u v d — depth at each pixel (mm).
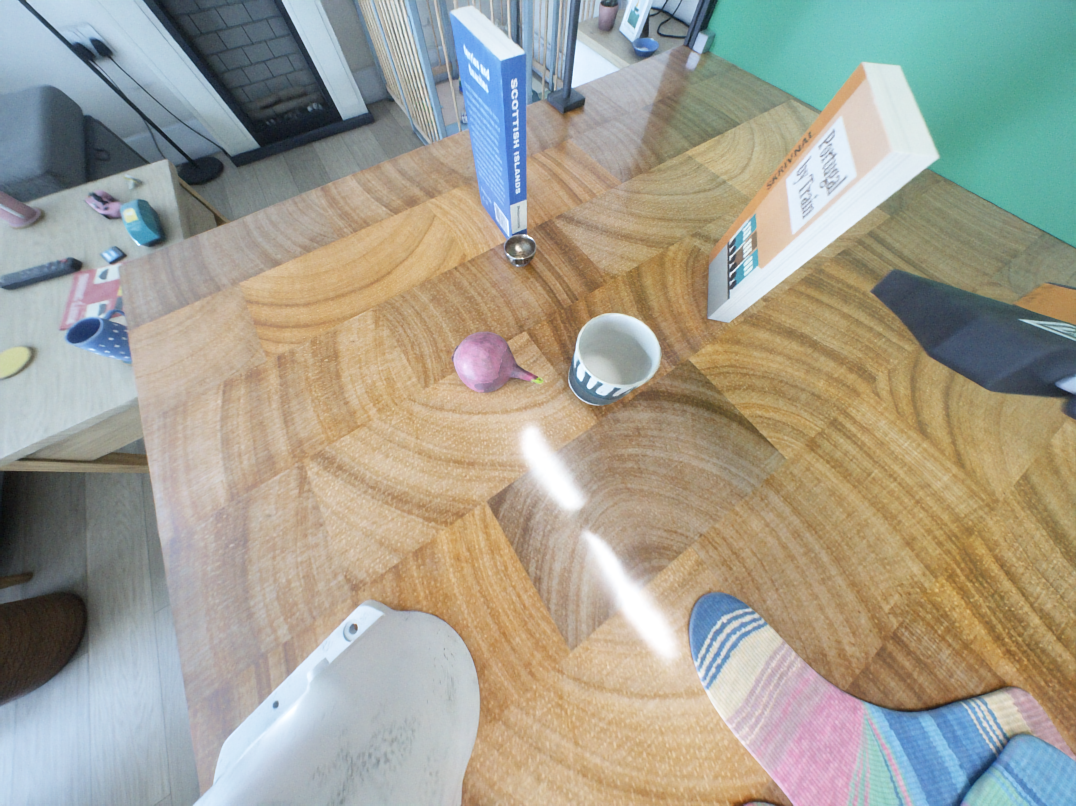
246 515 286
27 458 645
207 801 160
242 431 318
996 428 312
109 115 1385
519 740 224
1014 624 248
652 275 395
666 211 441
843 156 217
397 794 138
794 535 275
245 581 265
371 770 138
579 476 297
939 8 397
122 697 771
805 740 218
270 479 298
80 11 1161
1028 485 290
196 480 299
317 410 326
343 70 1530
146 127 1468
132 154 1367
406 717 170
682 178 469
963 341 108
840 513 282
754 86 570
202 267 407
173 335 365
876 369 339
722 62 606
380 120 1758
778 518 281
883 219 431
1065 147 377
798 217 249
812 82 526
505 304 379
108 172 1173
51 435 607
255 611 256
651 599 257
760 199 313
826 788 208
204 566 270
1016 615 251
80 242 812
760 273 287
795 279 390
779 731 220
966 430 311
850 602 255
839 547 271
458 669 224
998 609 252
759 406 323
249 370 346
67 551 901
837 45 483
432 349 354
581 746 223
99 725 751
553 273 397
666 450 306
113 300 729
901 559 267
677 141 506
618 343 290
